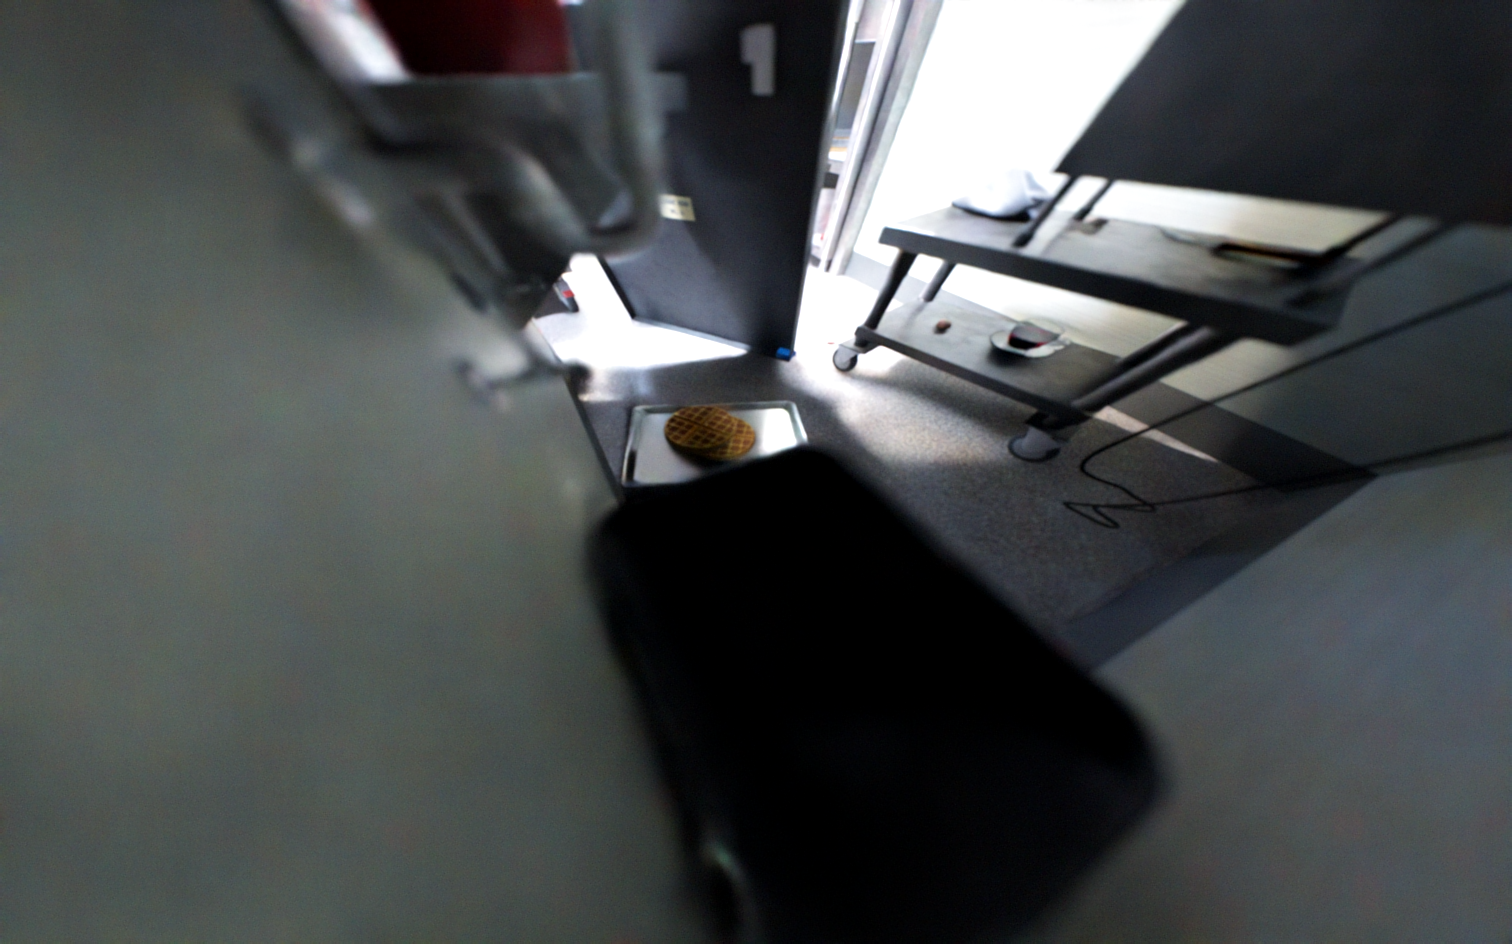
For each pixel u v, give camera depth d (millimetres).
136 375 70
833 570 478
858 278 1384
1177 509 676
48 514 52
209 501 71
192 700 55
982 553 618
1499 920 144
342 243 177
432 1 289
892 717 325
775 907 164
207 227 105
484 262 435
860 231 1268
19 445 53
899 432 822
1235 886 186
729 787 200
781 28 396
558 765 124
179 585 61
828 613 547
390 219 264
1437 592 315
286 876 55
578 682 166
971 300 1045
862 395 915
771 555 613
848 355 905
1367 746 223
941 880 175
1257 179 342
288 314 117
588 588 244
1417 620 296
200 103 132
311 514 89
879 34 846
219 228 109
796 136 491
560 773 123
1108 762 195
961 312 849
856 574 419
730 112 497
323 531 89
